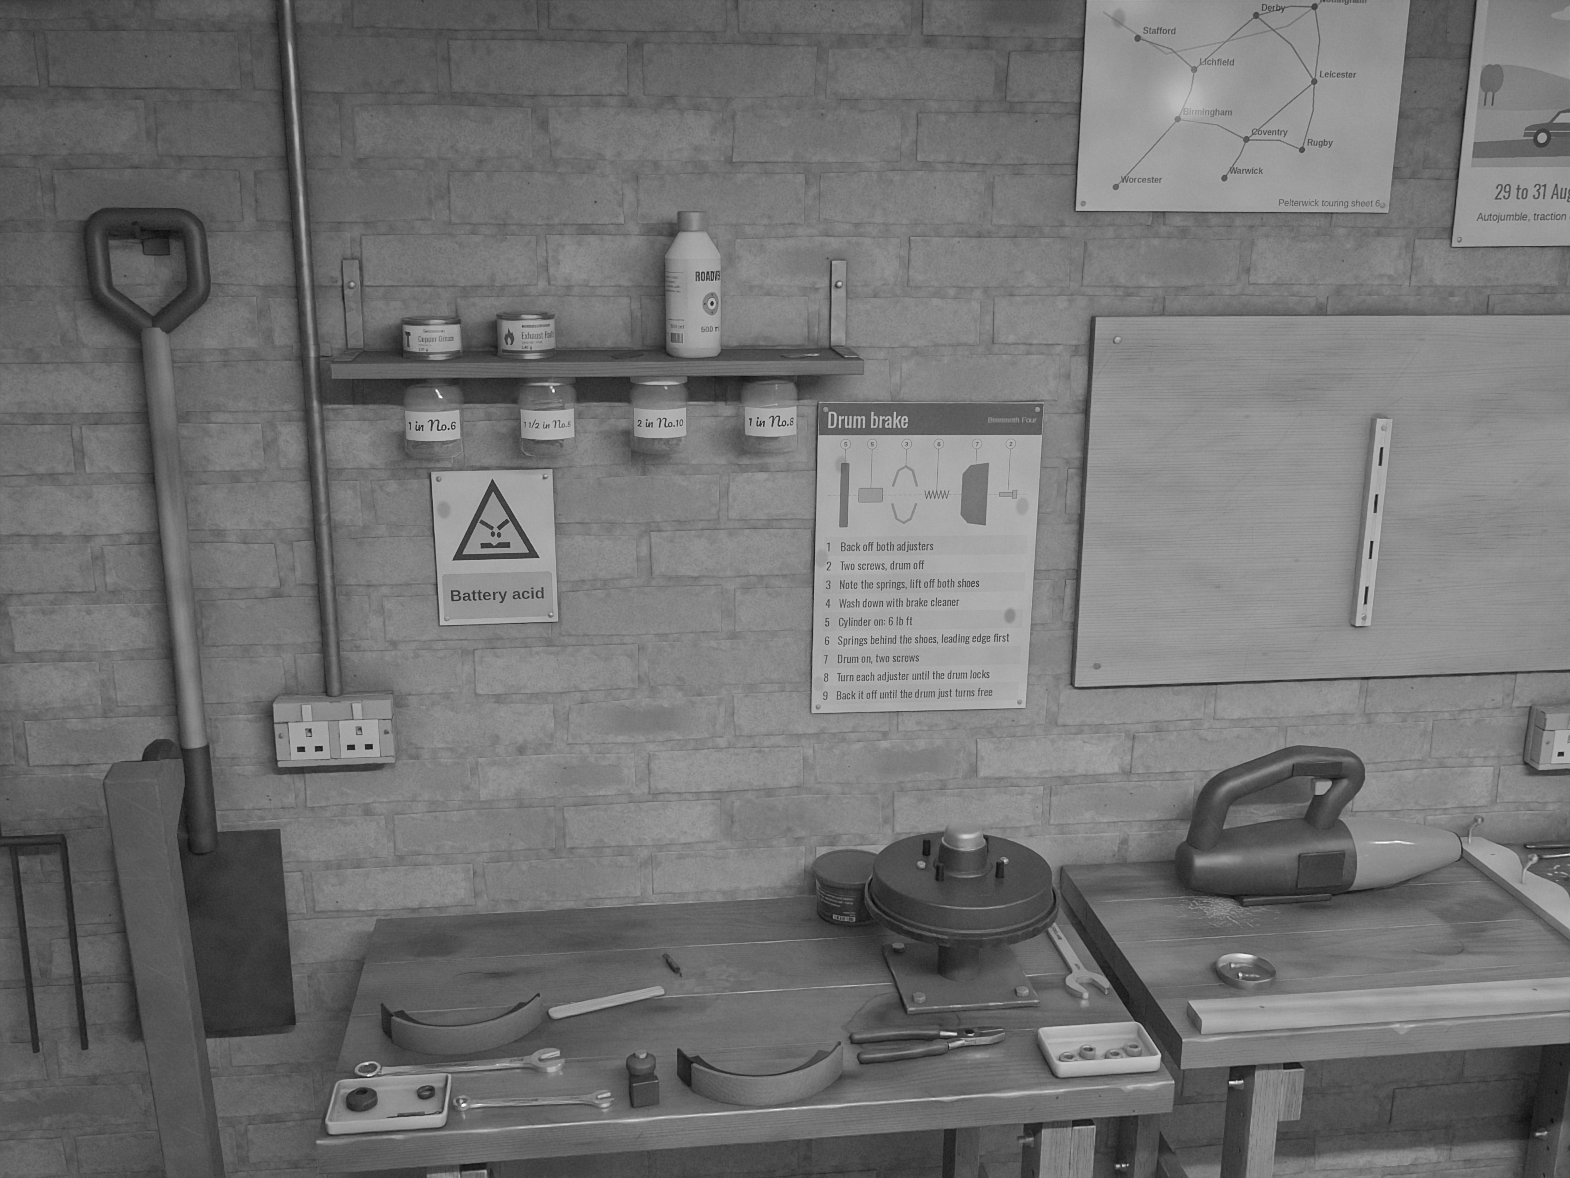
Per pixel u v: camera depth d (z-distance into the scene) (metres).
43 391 1.881
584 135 1.889
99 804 2.021
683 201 1.924
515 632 2.035
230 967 2.050
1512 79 2.015
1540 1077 2.386
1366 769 2.255
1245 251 2.035
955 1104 1.665
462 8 1.833
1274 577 2.136
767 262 1.956
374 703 1.992
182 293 1.824
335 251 1.884
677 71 1.884
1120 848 2.235
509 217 1.901
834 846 2.174
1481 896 2.136
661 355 1.899
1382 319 2.062
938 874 1.826
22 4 1.772
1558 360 2.109
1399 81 1.996
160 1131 1.863
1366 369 2.076
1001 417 2.040
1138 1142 2.245
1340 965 1.945
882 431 2.024
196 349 1.893
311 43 1.822
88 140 1.818
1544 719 2.226
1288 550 2.128
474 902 2.124
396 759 2.059
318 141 1.851
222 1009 2.064
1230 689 2.191
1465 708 2.249
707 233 1.939
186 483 1.933
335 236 1.880
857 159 1.938
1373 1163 2.434
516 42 1.851
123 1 1.785
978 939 1.769
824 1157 2.300
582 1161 2.248
